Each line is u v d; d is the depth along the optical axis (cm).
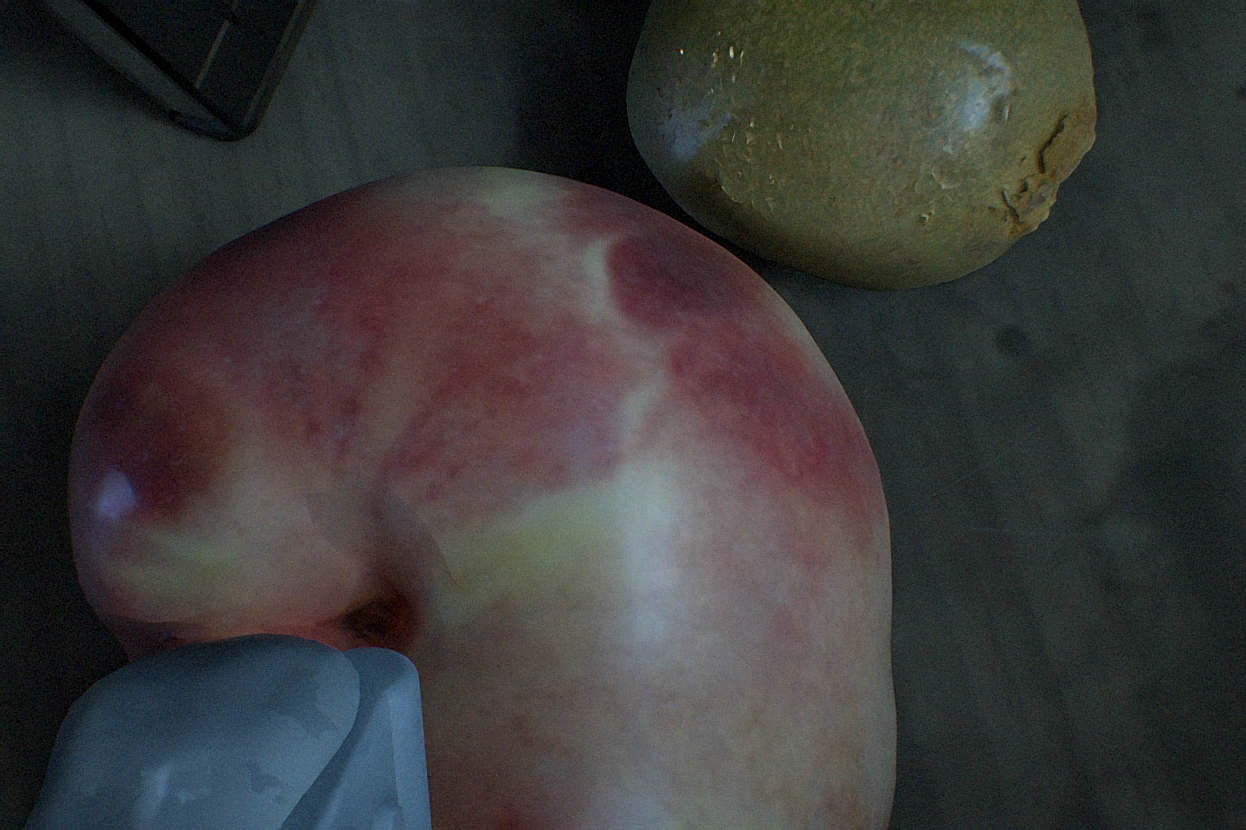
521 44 23.1
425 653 13.5
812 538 14.2
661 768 12.9
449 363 13.5
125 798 5.6
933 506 20.2
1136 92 20.8
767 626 13.7
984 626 19.7
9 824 22.1
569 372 13.4
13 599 22.9
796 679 13.9
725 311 14.4
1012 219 17.6
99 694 6.2
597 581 13.1
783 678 13.8
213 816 5.5
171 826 5.4
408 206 14.8
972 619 19.7
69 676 22.4
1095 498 19.7
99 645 22.4
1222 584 19.2
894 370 20.7
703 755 13.1
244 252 15.2
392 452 13.4
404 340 13.6
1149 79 20.8
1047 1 17.4
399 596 14.6
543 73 22.9
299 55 23.9
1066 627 19.5
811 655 14.1
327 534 14.1
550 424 13.2
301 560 14.2
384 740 6.2
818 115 17.2
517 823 12.6
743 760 13.3
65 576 22.8
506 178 15.3
